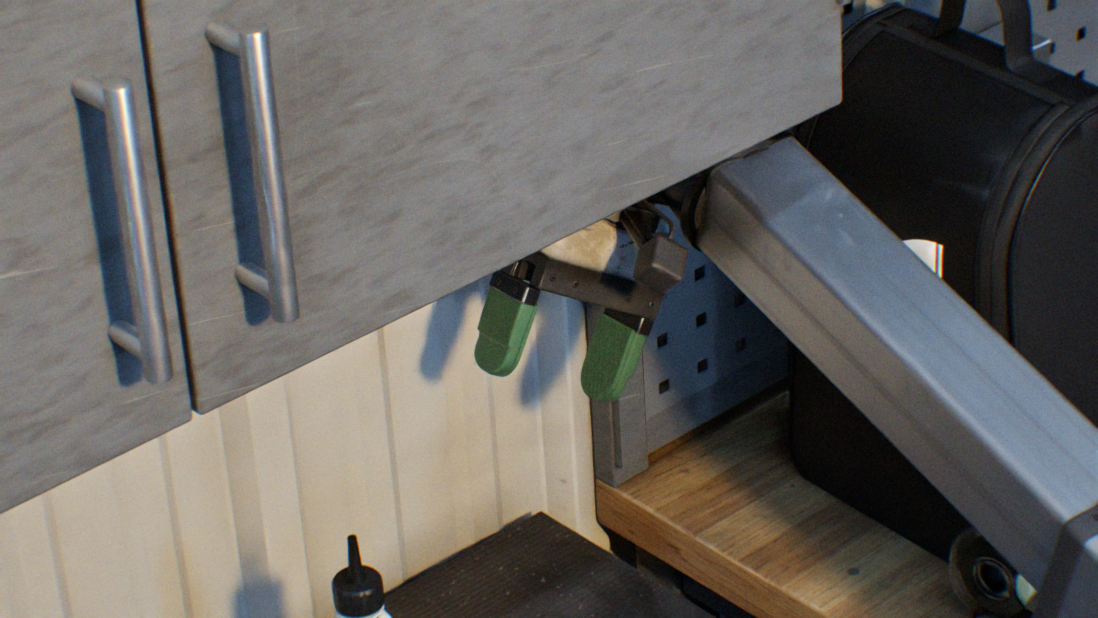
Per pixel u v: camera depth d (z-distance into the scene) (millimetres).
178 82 1298
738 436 2102
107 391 1336
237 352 1382
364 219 1407
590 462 2064
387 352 1915
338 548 1951
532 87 1452
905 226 1857
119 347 1331
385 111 1390
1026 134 1806
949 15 1894
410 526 1991
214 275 1355
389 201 1414
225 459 1849
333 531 1942
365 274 1421
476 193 1453
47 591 1779
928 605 1915
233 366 1384
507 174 1463
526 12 1430
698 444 2096
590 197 1510
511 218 1476
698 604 2112
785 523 2006
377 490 1946
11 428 1304
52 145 1263
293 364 1410
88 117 1271
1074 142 1802
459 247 1458
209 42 1302
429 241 1442
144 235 1266
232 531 1877
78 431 1332
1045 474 1557
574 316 1996
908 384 1616
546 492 2073
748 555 1976
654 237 1721
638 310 1817
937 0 2090
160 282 1285
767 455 2079
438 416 1970
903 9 1943
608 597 1944
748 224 1697
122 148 1243
